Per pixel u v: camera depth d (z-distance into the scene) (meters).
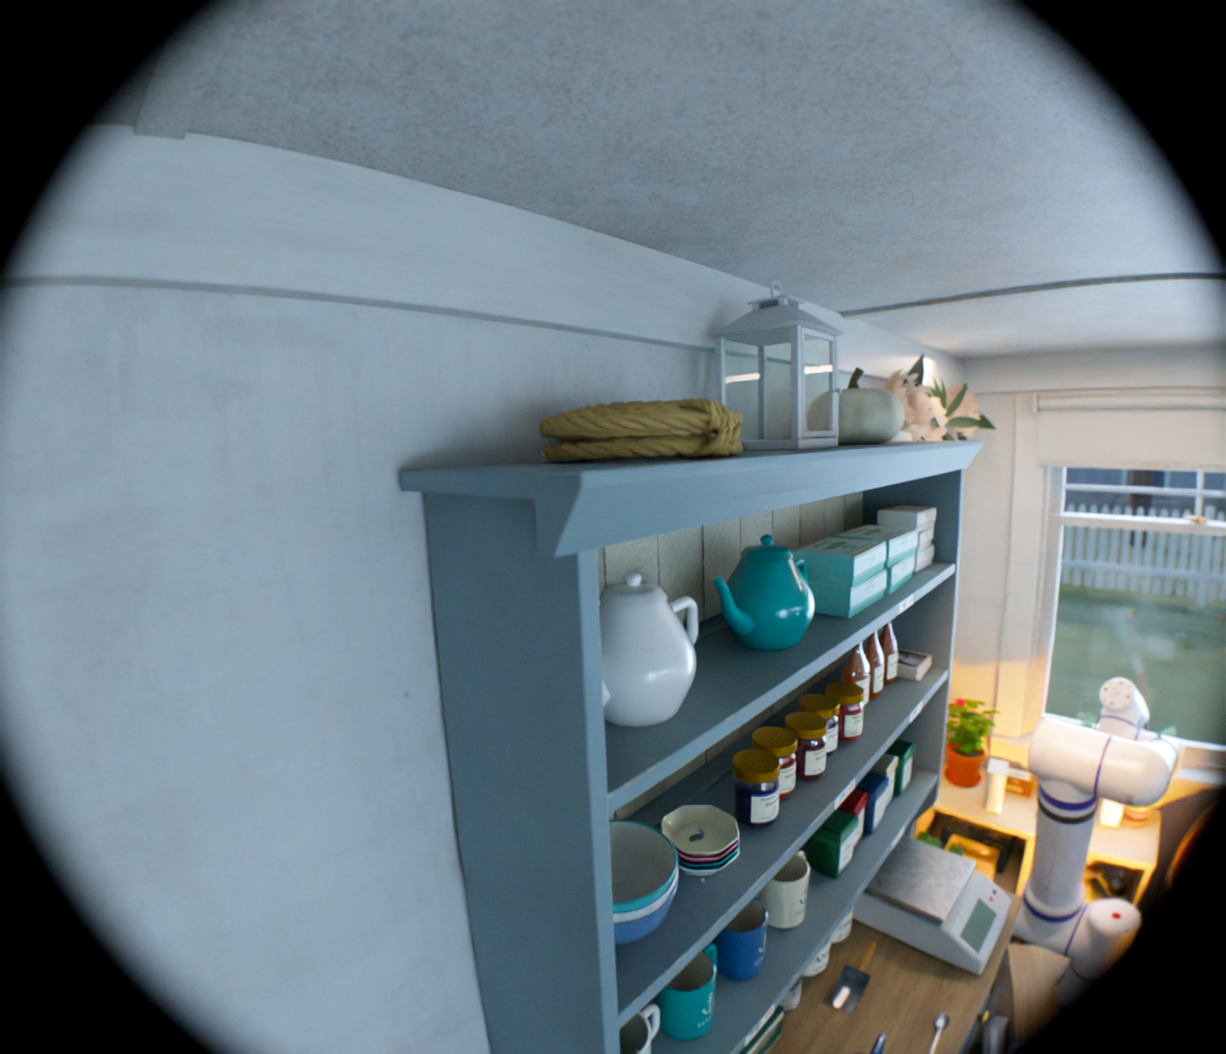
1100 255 0.749
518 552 0.474
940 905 1.108
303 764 0.520
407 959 0.607
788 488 0.609
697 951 0.594
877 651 1.144
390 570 0.573
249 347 0.464
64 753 0.379
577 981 0.503
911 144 0.477
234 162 0.413
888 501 1.330
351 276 0.493
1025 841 2.011
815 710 0.934
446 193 0.550
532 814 0.512
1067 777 1.096
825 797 0.842
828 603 0.921
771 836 0.763
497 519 0.489
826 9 0.307
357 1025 0.562
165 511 0.429
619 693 0.561
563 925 0.504
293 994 0.512
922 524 1.182
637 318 0.759
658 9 0.312
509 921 0.577
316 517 0.517
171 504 0.432
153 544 0.424
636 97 0.411
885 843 1.092
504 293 0.609
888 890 1.171
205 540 0.452
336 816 0.545
